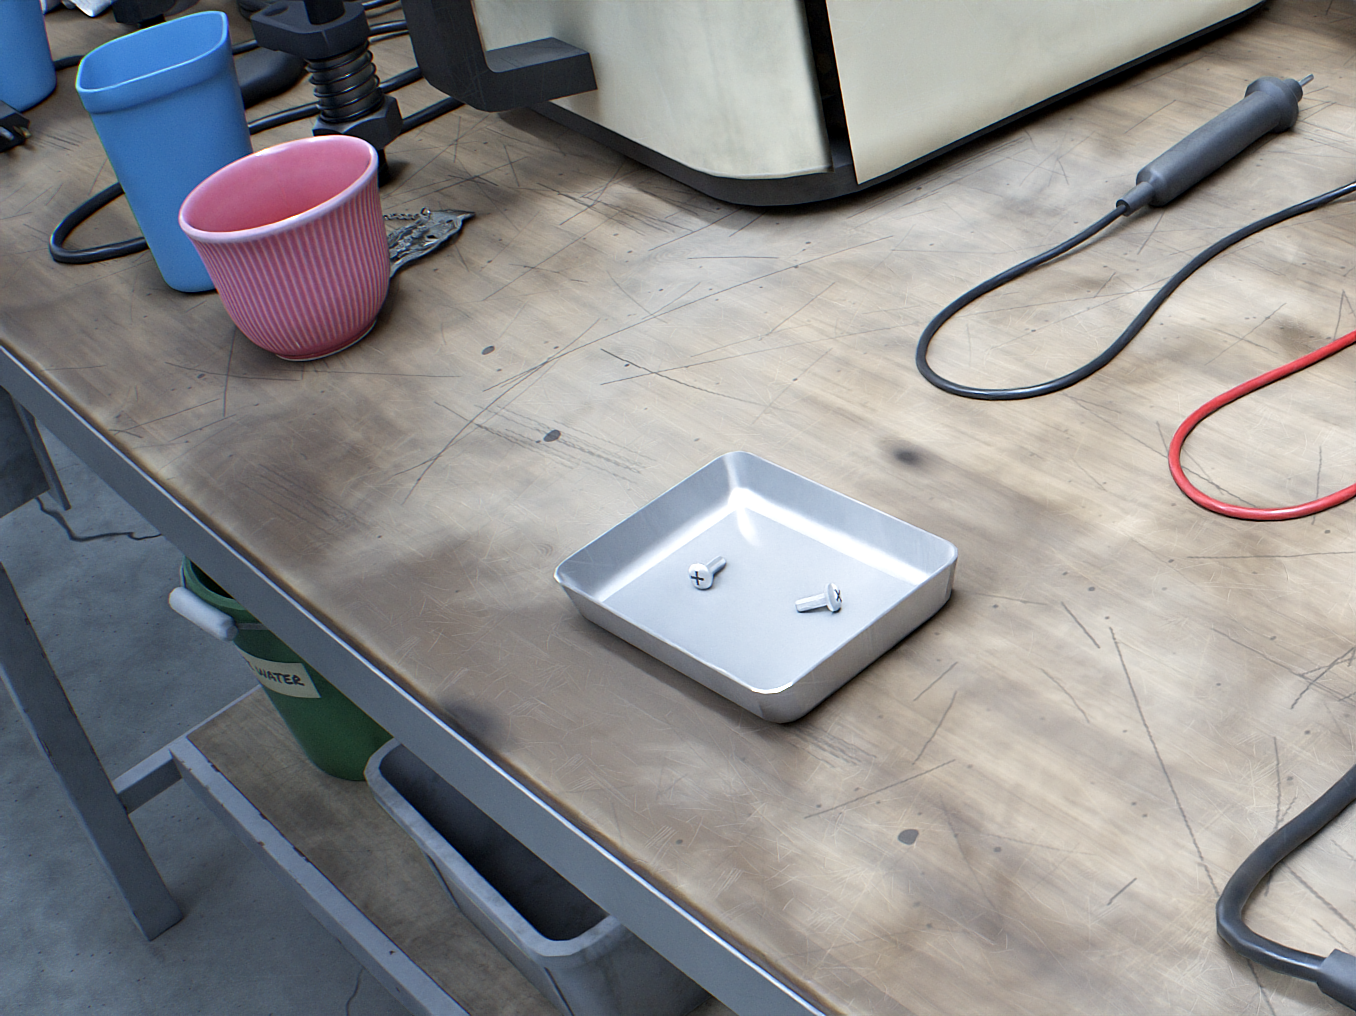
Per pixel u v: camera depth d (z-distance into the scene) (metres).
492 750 0.530
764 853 0.494
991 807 0.504
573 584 0.566
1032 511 0.603
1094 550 0.586
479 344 0.702
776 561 0.582
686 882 0.486
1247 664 0.543
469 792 0.560
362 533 0.612
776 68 0.711
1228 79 0.843
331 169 0.711
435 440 0.653
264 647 1.468
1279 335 0.676
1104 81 0.848
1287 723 0.524
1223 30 0.886
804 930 0.473
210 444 0.661
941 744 0.523
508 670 0.554
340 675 0.596
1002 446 0.631
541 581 0.587
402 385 0.683
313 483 0.636
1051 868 0.487
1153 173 0.742
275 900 1.708
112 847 1.605
